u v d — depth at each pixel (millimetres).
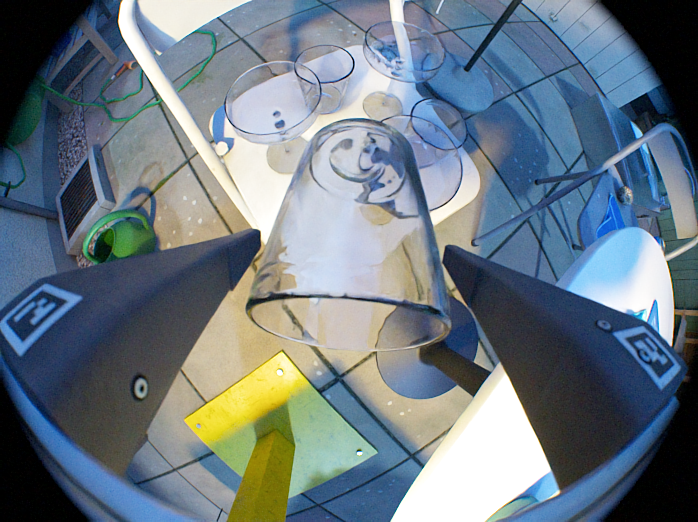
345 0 914
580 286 151
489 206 909
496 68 956
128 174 811
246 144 400
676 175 247
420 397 854
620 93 872
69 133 777
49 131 668
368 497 831
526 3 1003
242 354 827
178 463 775
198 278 56
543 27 1050
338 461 820
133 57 818
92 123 791
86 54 773
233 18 866
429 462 151
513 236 914
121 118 810
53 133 716
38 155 566
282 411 815
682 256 809
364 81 420
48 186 660
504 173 923
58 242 677
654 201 737
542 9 927
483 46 655
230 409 800
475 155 914
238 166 398
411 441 855
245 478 562
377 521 827
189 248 64
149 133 823
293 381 823
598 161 889
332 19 901
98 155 755
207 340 819
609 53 693
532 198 930
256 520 371
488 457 141
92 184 713
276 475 586
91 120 790
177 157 831
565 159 963
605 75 900
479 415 142
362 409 847
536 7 959
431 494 137
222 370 818
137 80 820
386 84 422
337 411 841
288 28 883
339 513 818
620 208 470
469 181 426
